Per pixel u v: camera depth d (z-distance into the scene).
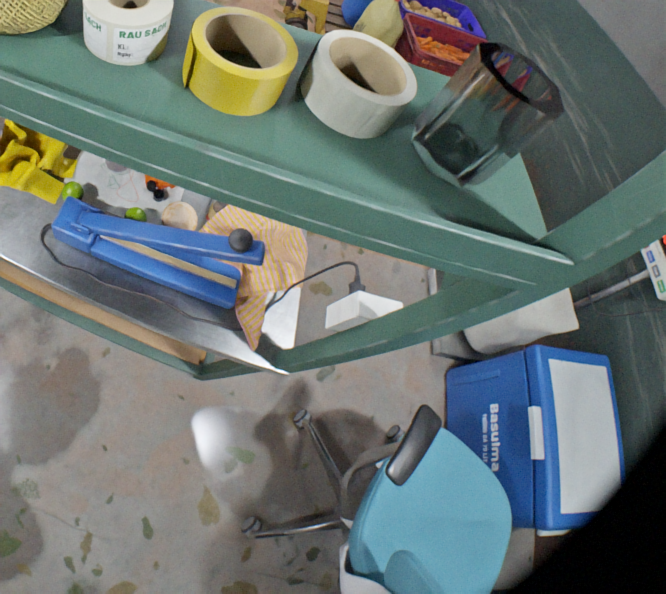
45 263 0.770
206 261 0.747
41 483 0.916
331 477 0.852
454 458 0.620
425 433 0.572
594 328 0.862
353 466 0.657
